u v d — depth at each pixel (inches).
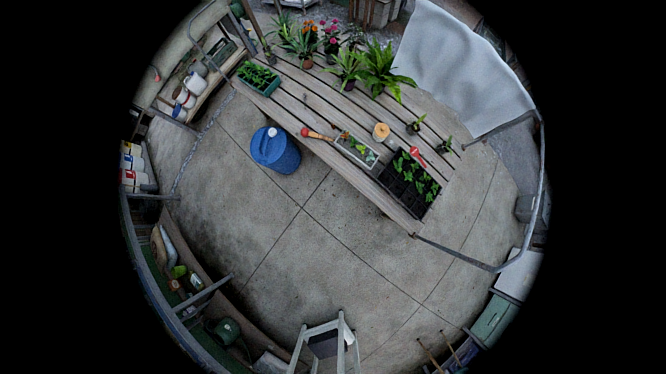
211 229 49.22
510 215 44.53
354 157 25.58
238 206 49.75
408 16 57.96
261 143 36.65
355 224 47.64
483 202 46.21
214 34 63.93
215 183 51.10
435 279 44.26
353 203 48.36
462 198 46.83
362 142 25.84
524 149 47.29
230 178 50.99
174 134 55.41
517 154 47.32
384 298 44.53
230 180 50.91
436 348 39.96
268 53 28.49
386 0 40.97
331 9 59.79
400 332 42.46
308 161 50.35
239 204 49.81
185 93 39.80
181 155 53.60
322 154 28.09
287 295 45.86
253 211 49.35
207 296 38.01
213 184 51.10
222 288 46.62
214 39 62.85
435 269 44.70
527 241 6.28
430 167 27.04
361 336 43.06
